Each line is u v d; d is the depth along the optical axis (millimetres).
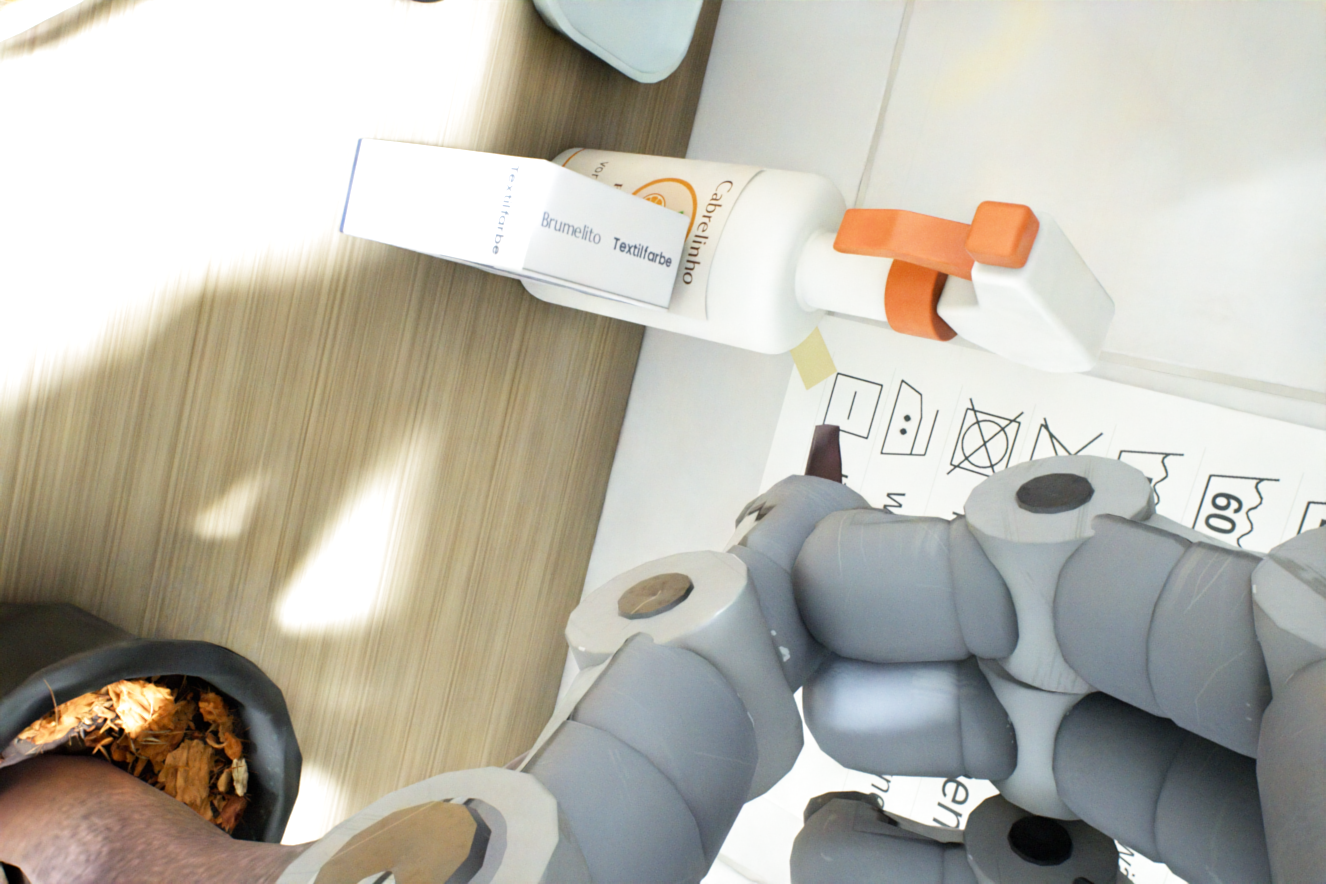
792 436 476
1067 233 408
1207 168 379
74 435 343
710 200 396
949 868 110
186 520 378
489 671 511
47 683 264
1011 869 107
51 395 335
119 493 358
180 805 264
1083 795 99
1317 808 59
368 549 440
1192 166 382
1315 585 72
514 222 334
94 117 325
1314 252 356
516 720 534
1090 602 85
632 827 77
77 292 333
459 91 418
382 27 388
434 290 433
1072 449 399
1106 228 399
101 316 340
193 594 387
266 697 307
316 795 452
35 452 336
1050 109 415
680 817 81
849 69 473
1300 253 359
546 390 493
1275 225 364
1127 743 96
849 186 469
